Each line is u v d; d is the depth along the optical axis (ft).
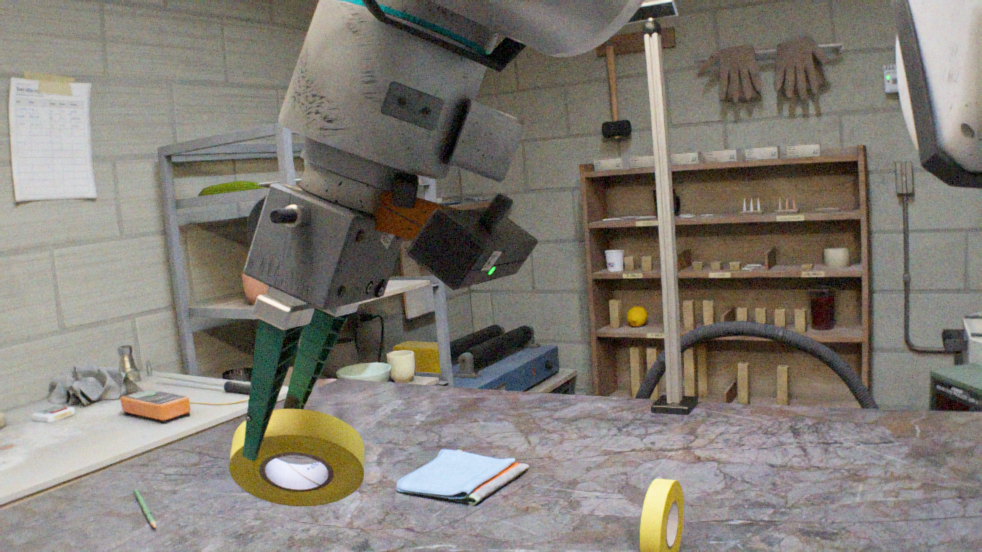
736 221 7.906
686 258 8.690
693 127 8.623
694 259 8.836
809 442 3.113
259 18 7.200
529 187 9.835
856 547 2.180
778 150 7.796
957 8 0.985
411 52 1.190
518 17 1.017
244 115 7.074
